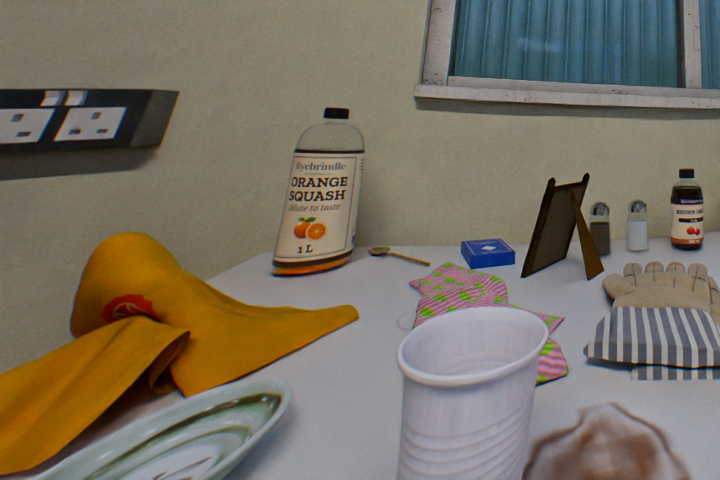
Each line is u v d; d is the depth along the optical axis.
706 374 0.294
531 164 0.765
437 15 0.804
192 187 0.603
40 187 0.567
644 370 0.294
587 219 0.770
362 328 0.363
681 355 0.296
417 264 0.552
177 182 0.600
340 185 0.528
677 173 0.844
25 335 0.539
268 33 0.679
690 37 0.989
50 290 0.550
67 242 0.561
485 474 0.152
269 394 0.252
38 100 0.554
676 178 0.841
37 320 0.543
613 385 0.286
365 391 0.277
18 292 0.544
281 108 0.660
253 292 0.444
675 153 0.853
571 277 0.528
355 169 0.553
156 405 0.284
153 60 0.626
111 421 0.276
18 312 0.541
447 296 0.414
